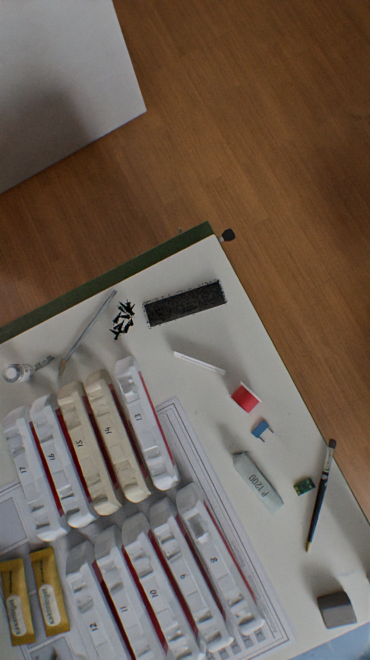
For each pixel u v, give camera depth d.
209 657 0.430
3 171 1.294
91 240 1.327
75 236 1.336
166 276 0.505
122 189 1.344
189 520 0.420
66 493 0.438
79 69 1.090
